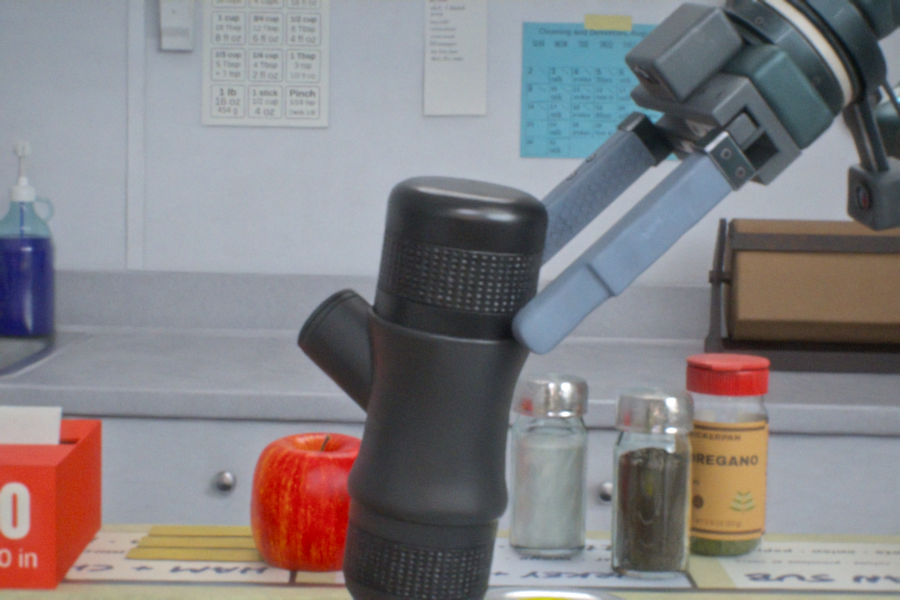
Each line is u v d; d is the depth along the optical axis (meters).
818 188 3.137
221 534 1.105
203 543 1.081
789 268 2.874
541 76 3.137
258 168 3.172
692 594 0.989
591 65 3.132
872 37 0.756
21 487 0.968
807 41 0.755
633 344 3.144
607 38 3.127
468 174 3.159
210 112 3.163
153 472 2.601
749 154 0.763
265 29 3.149
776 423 2.537
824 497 2.566
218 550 1.065
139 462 2.601
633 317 3.147
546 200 0.805
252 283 3.168
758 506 1.069
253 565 1.036
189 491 2.602
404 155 3.160
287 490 1.007
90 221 3.192
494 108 3.147
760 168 0.747
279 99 3.157
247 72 3.156
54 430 1.033
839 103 0.769
